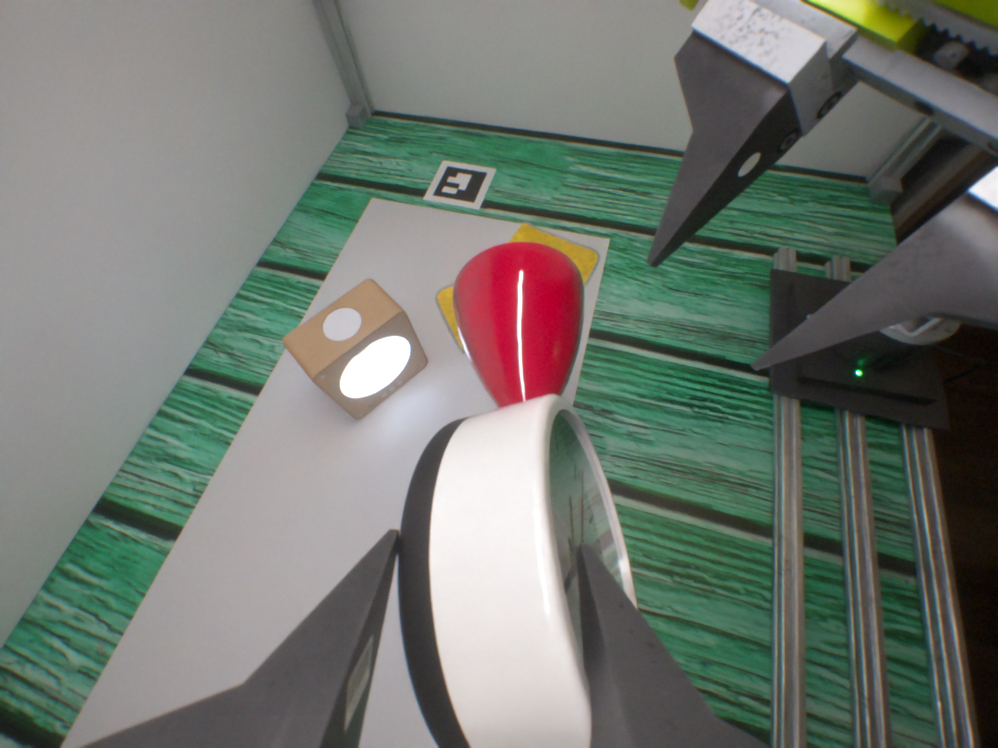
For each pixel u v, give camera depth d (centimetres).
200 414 53.1
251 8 53.1
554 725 8.9
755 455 47.0
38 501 42.8
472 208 66.6
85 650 42.0
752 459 46.8
